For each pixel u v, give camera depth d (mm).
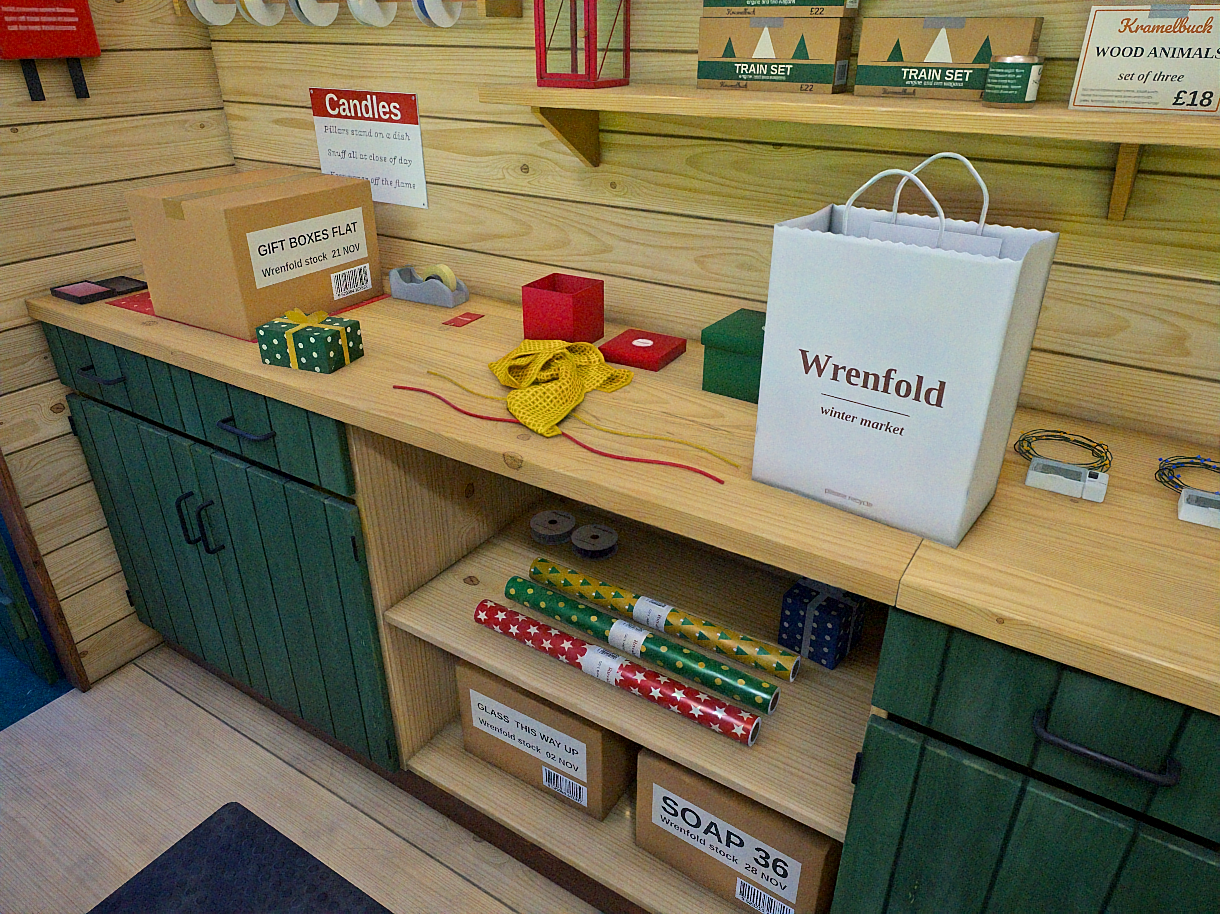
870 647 1360
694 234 1361
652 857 1421
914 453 855
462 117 1521
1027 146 1060
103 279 1741
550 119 1265
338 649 1521
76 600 1865
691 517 929
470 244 1630
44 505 1755
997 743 847
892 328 821
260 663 1725
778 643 1365
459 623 1410
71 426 1756
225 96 1848
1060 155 1045
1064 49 1001
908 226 904
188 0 1623
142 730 1830
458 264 1668
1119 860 824
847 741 1181
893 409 853
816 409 908
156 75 1728
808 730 1199
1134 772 742
